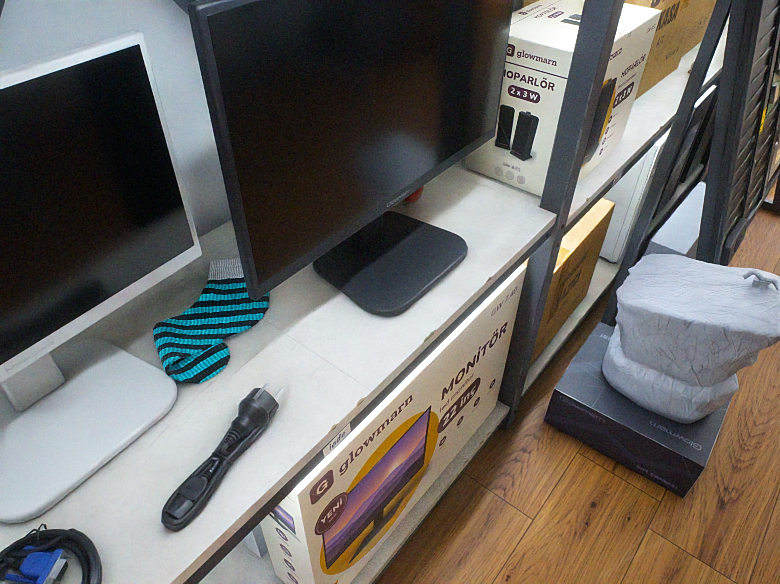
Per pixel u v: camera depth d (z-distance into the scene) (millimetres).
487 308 946
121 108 527
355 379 682
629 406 1263
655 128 1261
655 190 1281
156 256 629
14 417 622
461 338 910
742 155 1195
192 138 831
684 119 1165
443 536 1172
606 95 997
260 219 576
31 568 500
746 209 1367
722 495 1244
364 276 800
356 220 711
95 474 588
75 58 477
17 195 483
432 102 730
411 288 783
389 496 971
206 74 462
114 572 516
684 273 1135
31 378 618
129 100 530
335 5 532
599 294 1572
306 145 582
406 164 745
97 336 731
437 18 662
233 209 550
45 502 551
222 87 474
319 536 803
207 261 844
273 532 865
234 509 561
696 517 1206
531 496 1238
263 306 768
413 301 769
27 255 511
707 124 1835
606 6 731
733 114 1089
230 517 555
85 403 636
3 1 566
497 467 1289
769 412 1407
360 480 833
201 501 554
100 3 656
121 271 600
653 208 1307
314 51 536
